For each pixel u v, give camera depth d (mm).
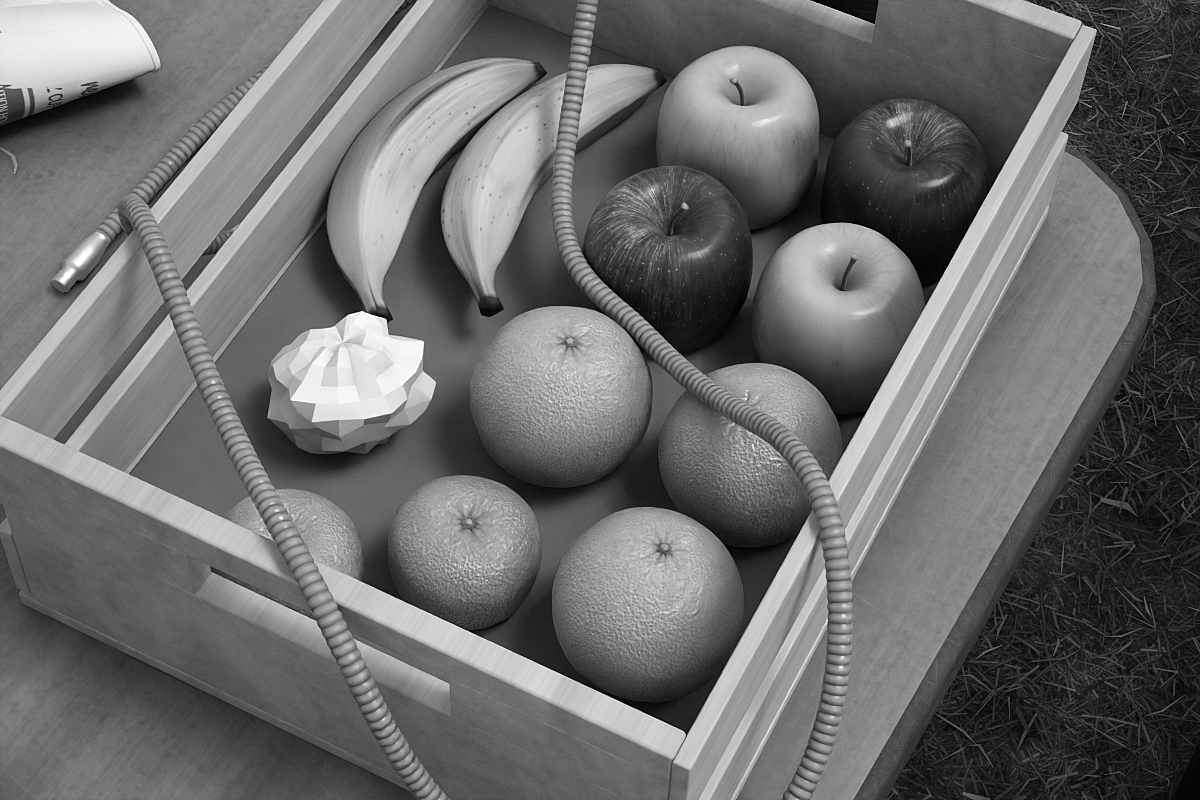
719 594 924
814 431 966
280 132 1031
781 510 965
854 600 1007
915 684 984
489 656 844
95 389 1062
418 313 1077
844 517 920
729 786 921
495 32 1181
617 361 982
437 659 851
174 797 947
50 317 1085
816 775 880
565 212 1054
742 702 869
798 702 978
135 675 978
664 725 830
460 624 965
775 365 990
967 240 963
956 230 1057
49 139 1147
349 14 1048
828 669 874
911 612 1004
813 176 1099
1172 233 2100
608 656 919
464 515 961
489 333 1071
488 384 986
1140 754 1800
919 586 1012
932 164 1052
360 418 991
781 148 1067
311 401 990
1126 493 1921
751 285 1091
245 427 1038
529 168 1089
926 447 1054
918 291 1019
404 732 911
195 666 959
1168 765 1795
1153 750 1802
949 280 951
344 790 950
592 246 1035
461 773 914
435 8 1134
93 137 1149
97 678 977
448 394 1051
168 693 974
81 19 1138
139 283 965
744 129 1061
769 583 998
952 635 999
